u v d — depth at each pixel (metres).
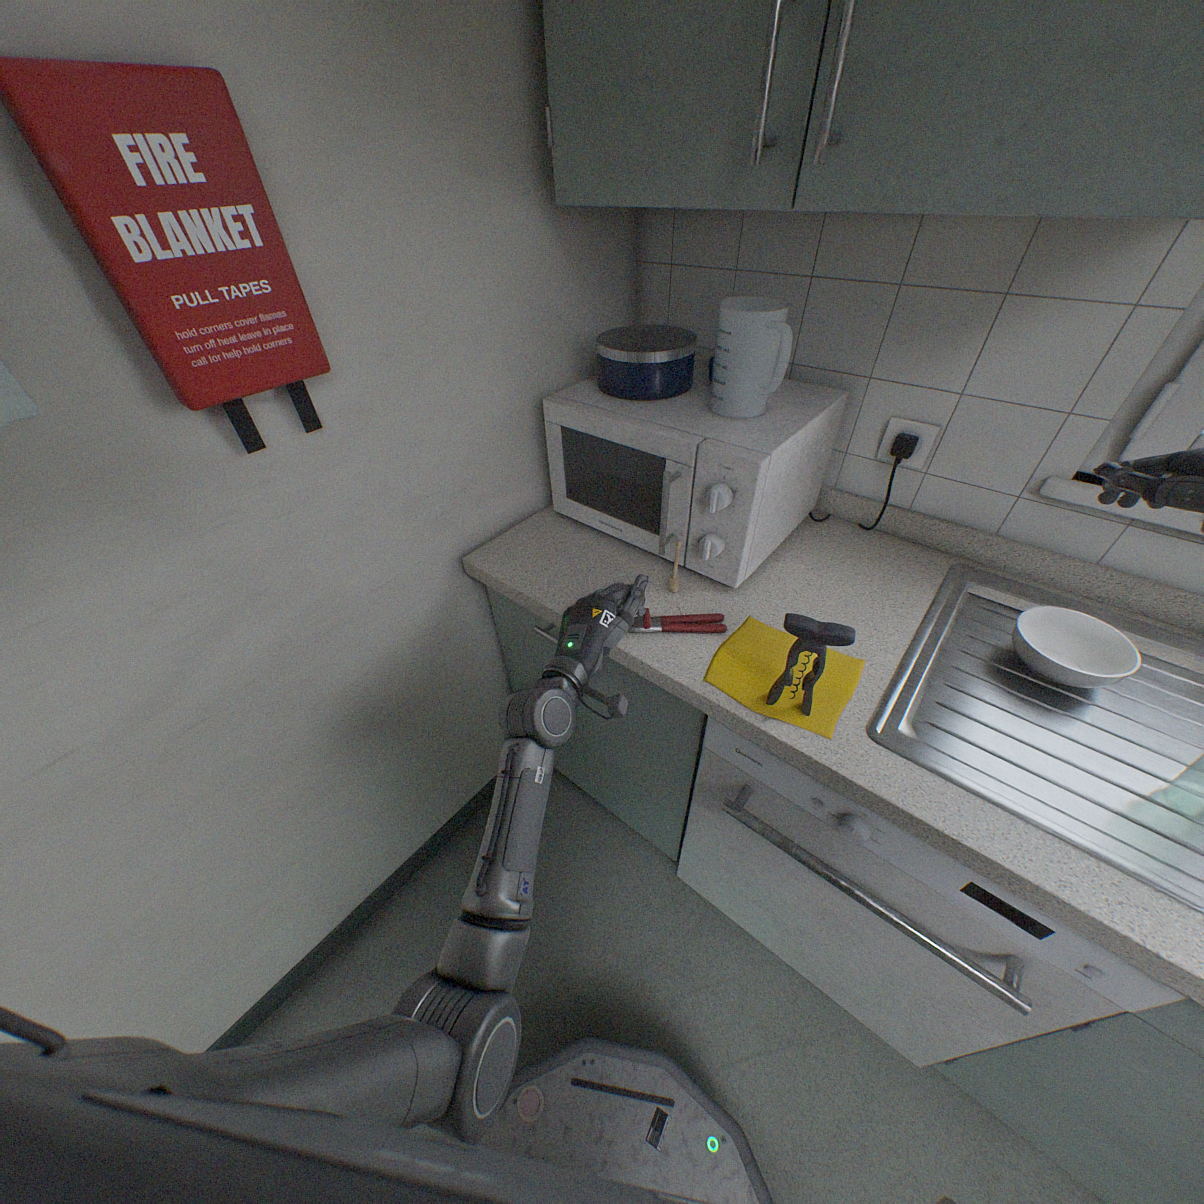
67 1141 0.096
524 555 1.048
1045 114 0.450
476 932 0.498
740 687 0.772
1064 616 0.794
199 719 0.791
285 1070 0.299
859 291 0.876
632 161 0.691
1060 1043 0.731
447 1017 0.451
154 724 0.744
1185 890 0.545
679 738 0.955
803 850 0.784
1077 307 0.722
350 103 0.616
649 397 0.938
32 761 0.649
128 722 0.716
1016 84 0.451
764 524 0.884
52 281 0.498
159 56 0.490
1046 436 0.821
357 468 0.816
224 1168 0.094
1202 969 0.496
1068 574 0.890
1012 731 0.704
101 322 0.534
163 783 0.790
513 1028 0.479
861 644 0.830
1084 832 0.594
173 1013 0.997
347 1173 0.105
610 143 0.697
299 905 1.143
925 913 0.749
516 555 1.049
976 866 0.598
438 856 1.481
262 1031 1.196
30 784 0.658
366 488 0.843
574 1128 0.880
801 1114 1.062
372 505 0.864
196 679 0.762
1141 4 0.393
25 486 0.542
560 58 0.679
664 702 0.920
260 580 0.773
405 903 1.390
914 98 0.495
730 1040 1.153
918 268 0.810
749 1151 0.856
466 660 1.231
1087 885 0.555
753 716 0.734
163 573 0.672
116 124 0.462
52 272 0.495
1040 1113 0.859
